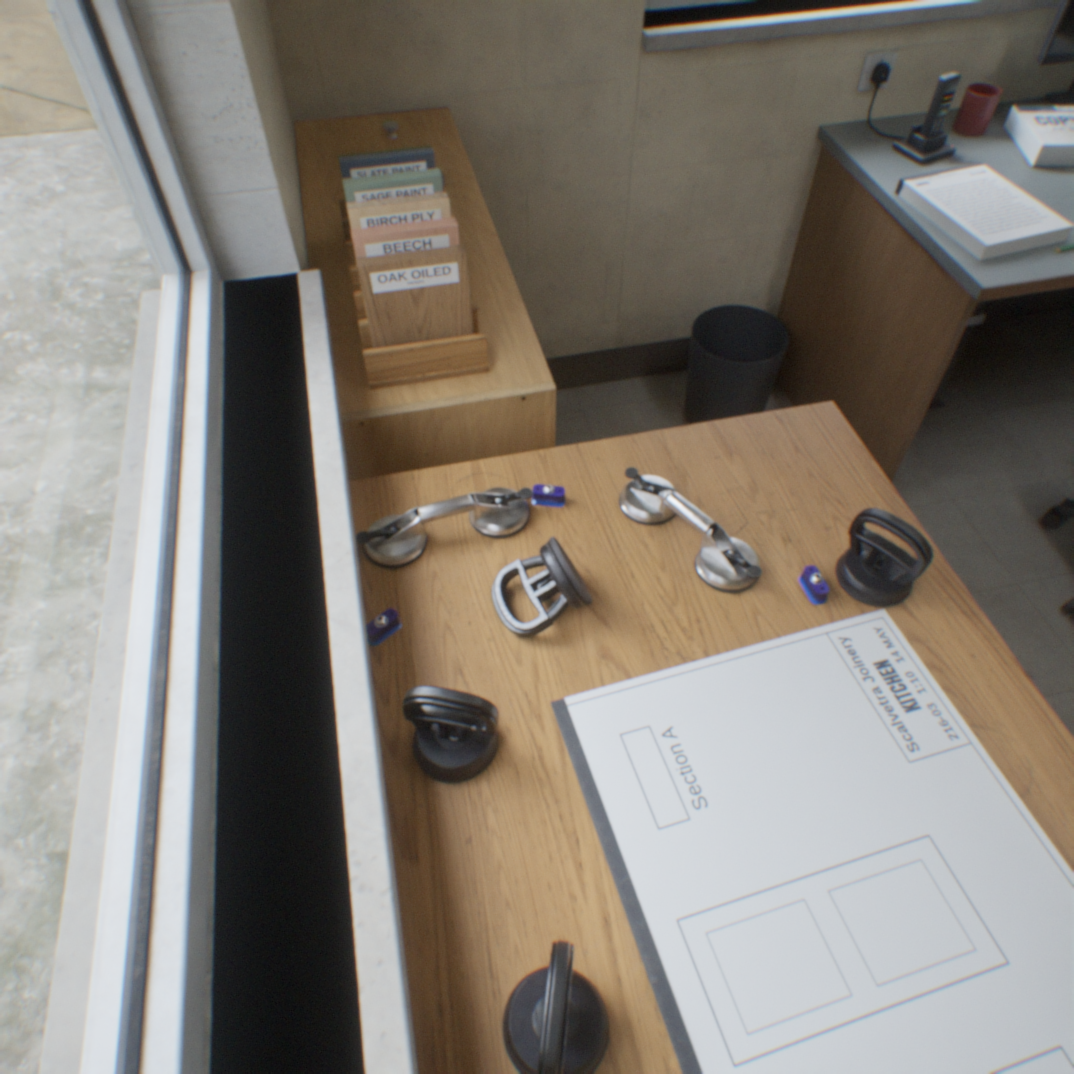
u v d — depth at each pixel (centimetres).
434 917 77.7
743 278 245.9
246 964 64.2
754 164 219.1
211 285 115.7
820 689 92.6
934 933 76.4
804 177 225.5
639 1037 71.4
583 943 76.2
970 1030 71.5
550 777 86.4
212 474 95.1
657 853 81.0
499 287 140.6
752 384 228.9
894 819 83.1
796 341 247.8
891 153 204.9
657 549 106.2
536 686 93.4
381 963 64.2
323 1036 61.1
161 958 60.0
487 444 128.9
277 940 65.3
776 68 201.5
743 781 85.7
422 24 176.9
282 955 64.6
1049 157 197.9
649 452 117.6
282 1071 59.8
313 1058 60.3
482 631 98.1
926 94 215.9
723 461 116.4
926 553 94.0
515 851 81.5
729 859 80.6
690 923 76.9
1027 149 201.9
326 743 76.0
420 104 188.7
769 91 205.4
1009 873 79.8
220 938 65.4
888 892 78.7
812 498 111.8
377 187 127.5
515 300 138.2
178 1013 57.8
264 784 73.5
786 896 78.4
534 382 124.5
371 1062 60.1
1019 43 211.6
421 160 133.5
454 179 164.7
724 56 196.5
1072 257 174.6
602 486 113.4
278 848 69.9
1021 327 281.7
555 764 87.3
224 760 75.0
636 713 90.7
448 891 79.1
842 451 117.6
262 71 125.8
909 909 77.7
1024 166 200.0
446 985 74.0
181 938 60.8
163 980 59.0
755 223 232.7
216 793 73.0
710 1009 72.4
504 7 178.1
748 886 79.0
